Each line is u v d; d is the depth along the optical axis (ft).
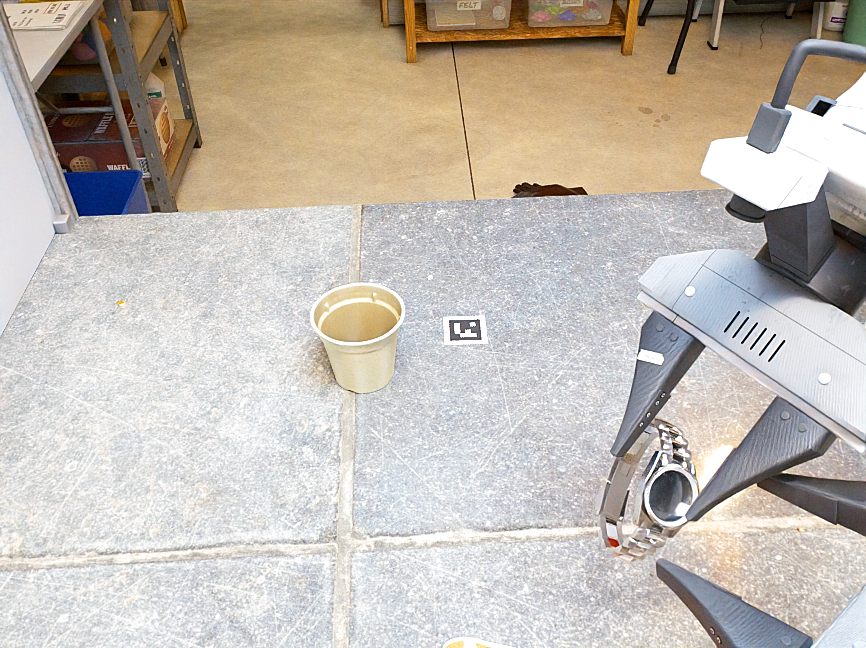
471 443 2.598
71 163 7.775
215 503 2.438
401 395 2.763
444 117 9.523
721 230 3.466
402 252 3.385
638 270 3.265
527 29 10.645
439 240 3.446
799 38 11.097
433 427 2.652
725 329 1.445
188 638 2.115
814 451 1.339
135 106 7.259
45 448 2.612
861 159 1.156
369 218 3.581
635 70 10.411
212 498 2.452
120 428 2.671
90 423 2.690
